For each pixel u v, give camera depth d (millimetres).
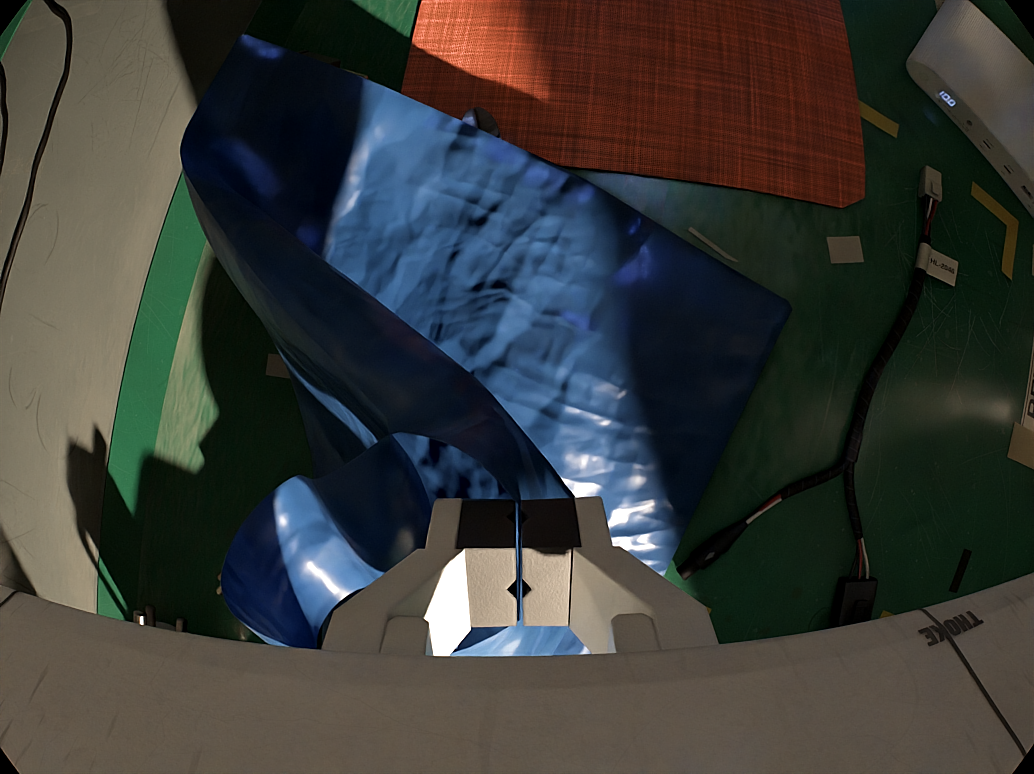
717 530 321
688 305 293
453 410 142
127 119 359
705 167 322
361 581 222
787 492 312
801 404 318
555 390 295
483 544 98
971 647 55
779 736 51
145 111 358
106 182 359
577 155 328
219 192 230
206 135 288
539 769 50
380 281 328
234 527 343
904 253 314
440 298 314
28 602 63
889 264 315
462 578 98
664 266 294
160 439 348
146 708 52
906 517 311
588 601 96
